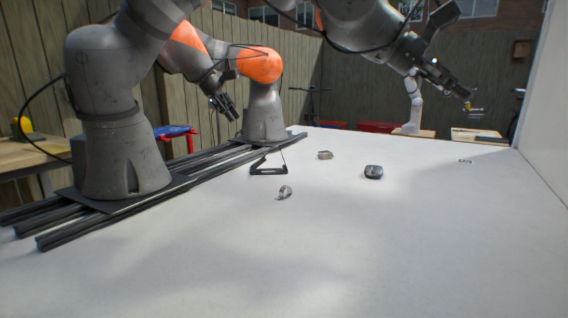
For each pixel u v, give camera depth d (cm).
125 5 69.6
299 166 117.0
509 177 106.1
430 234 68.3
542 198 88.4
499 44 399.8
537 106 125.1
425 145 152.2
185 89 257.5
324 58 520.3
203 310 46.2
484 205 83.5
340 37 59.4
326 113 546.7
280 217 75.9
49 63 166.6
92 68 66.9
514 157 131.4
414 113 314.2
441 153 137.2
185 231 69.0
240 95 328.7
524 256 60.3
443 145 152.4
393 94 481.7
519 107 407.9
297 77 448.3
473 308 46.9
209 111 288.3
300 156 130.9
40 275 53.8
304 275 54.3
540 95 123.7
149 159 81.8
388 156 131.8
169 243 64.1
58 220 71.2
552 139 101.9
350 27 56.1
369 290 50.6
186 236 66.9
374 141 160.3
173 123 239.6
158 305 47.1
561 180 89.1
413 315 45.5
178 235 67.3
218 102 96.6
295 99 453.6
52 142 142.6
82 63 66.2
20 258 58.7
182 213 77.7
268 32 359.6
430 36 55.5
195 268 56.0
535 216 77.2
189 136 206.1
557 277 54.1
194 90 267.0
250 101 142.6
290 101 439.7
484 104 426.3
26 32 155.6
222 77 98.8
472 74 423.4
